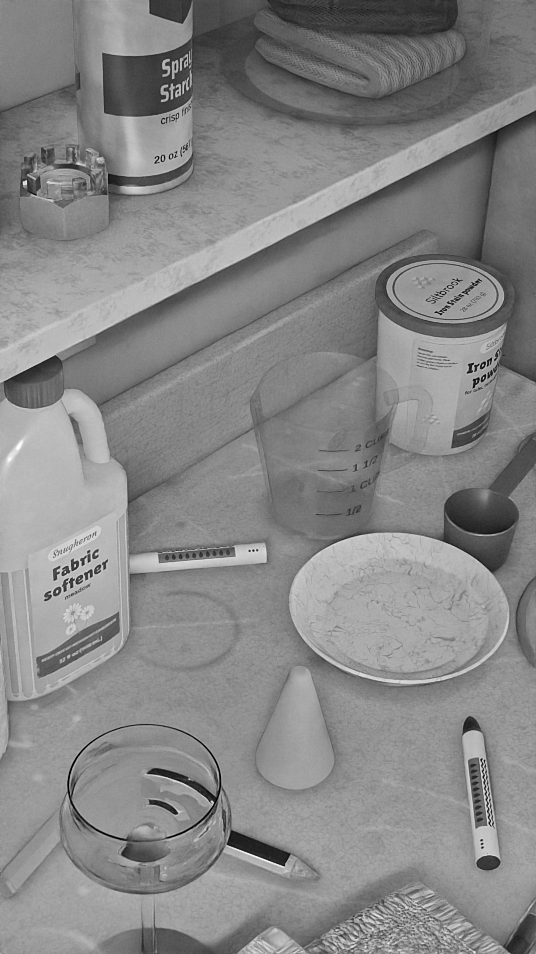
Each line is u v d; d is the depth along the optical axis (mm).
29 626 1038
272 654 1124
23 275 851
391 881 979
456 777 1044
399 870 986
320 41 1011
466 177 1416
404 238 1389
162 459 1246
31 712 1075
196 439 1266
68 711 1077
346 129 989
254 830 1006
